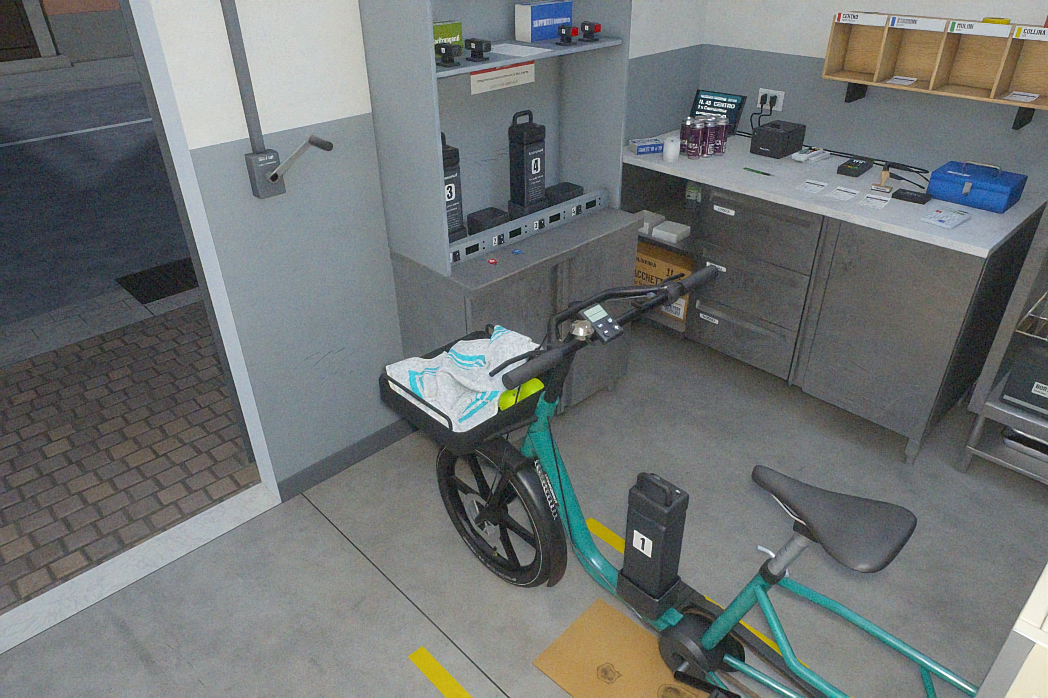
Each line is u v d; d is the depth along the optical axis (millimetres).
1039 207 2415
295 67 1982
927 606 2120
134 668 1976
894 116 2781
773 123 2979
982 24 2322
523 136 2414
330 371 2463
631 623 2077
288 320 2270
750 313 2843
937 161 2731
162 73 1801
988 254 2134
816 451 2730
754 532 2380
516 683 1924
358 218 2310
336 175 2196
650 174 3261
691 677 1566
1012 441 2496
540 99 2644
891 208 2417
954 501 2492
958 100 2605
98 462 2728
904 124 2766
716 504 2493
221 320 2229
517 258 2347
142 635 2067
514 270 2269
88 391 3138
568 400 2811
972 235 2211
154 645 2038
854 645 2011
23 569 2285
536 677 1939
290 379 2360
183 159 1928
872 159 2772
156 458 2751
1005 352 2287
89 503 2542
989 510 2453
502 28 2401
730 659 1628
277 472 2466
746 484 2578
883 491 2539
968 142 2632
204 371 3264
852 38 2767
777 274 2719
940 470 2630
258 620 2106
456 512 2274
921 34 2594
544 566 1979
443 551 2325
